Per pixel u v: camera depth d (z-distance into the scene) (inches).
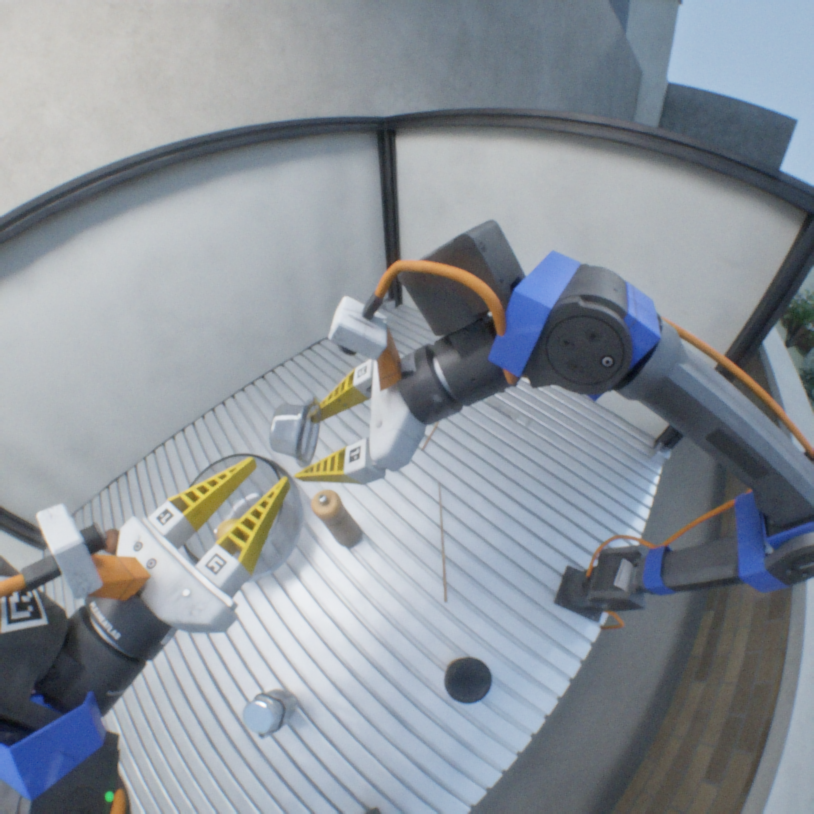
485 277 6.13
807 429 30.63
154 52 8.82
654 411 5.80
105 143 10.70
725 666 19.53
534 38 29.64
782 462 4.07
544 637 15.43
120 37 6.42
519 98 37.44
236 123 17.10
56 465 16.45
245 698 12.10
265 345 31.65
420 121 21.98
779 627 15.80
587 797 16.34
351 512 21.96
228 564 6.11
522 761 21.81
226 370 29.12
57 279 12.16
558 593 16.91
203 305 23.65
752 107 47.21
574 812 15.15
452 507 22.21
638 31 53.00
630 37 56.99
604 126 13.49
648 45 55.04
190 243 19.70
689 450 54.99
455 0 19.03
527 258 26.25
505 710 12.09
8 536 11.91
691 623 30.61
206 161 16.66
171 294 20.59
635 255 18.70
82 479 19.17
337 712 12.13
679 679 25.03
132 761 6.72
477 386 7.97
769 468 4.26
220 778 7.83
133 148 12.51
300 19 13.52
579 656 13.86
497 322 5.99
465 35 23.63
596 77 48.30
